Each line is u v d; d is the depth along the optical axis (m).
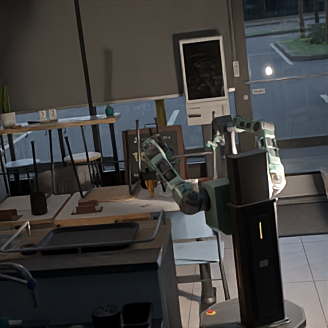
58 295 2.434
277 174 3.829
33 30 6.857
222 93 6.476
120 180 6.888
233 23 6.600
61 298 2.435
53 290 2.433
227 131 3.683
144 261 2.361
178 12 6.631
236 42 6.672
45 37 6.856
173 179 3.754
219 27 6.606
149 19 6.682
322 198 6.818
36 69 6.934
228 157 3.554
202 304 4.704
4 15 6.867
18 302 2.461
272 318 3.705
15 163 6.519
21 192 7.089
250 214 3.567
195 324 4.458
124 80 6.835
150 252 2.443
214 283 5.076
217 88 6.472
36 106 7.012
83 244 2.543
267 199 3.608
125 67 6.808
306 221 6.171
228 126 3.681
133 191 4.758
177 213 4.107
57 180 5.670
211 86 6.476
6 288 2.456
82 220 4.178
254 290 3.640
